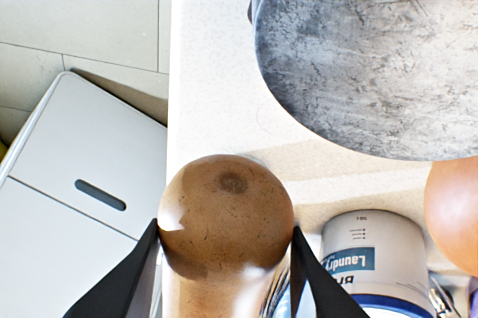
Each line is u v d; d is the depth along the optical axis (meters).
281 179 0.521
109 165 1.642
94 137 1.655
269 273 0.233
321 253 0.542
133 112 1.789
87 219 1.518
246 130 0.477
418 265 0.503
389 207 0.525
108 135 1.689
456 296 0.632
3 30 1.653
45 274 1.380
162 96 1.755
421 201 0.510
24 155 1.492
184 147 0.509
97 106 1.714
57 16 1.576
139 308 0.208
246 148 0.495
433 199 0.366
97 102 1.721
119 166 1.661
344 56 0.183
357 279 0.483
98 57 1.672
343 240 0.520
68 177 1.542
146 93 1.757
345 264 0.500
